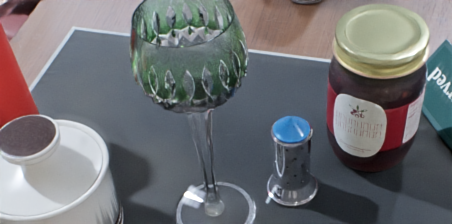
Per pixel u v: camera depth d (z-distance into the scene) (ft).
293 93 2.140
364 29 1.650
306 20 2.397
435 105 2.008
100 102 2.143
